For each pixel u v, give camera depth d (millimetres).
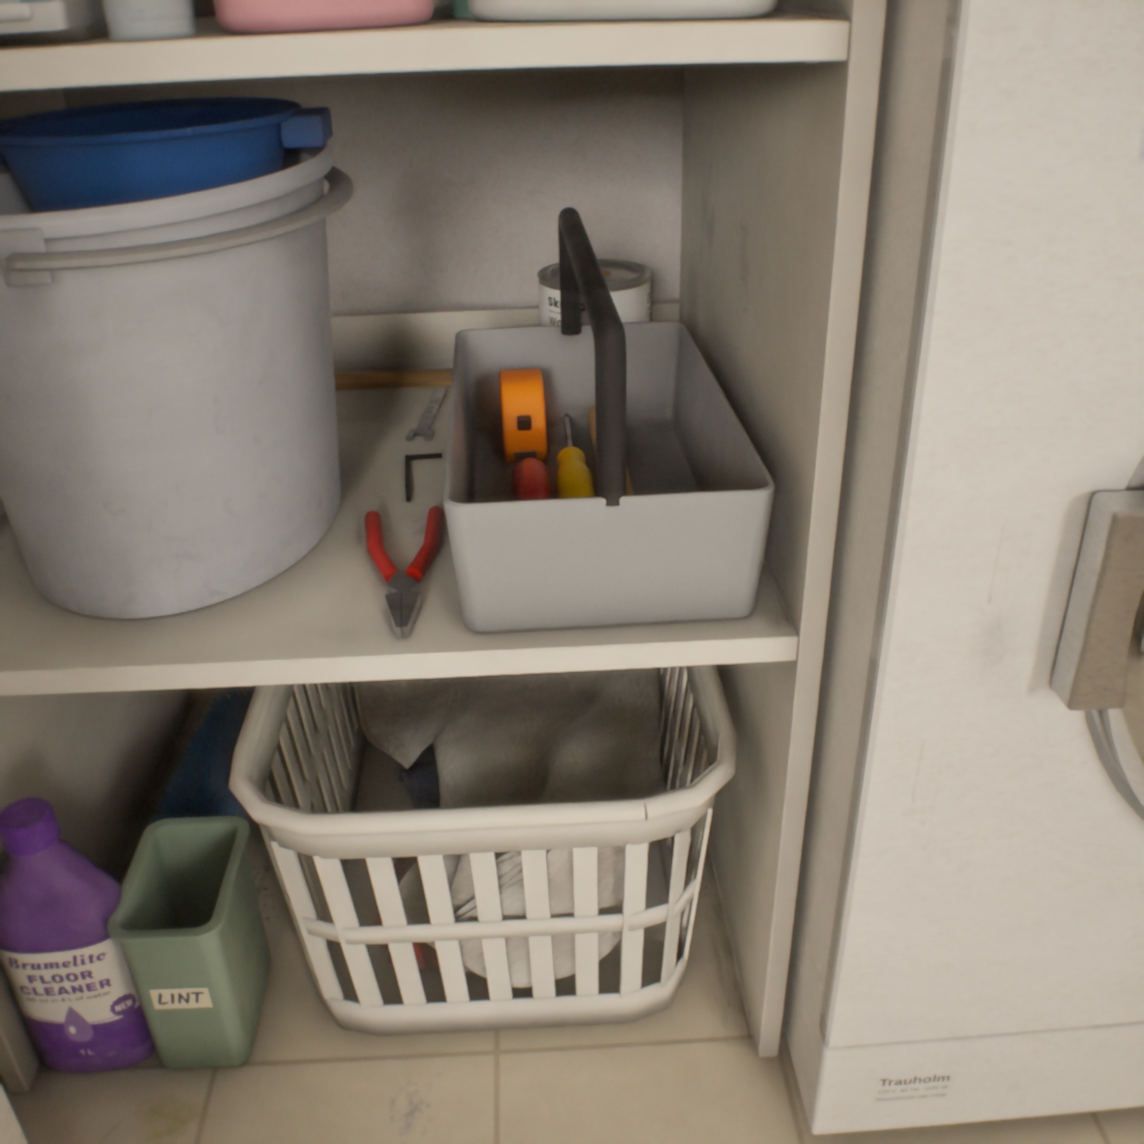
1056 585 582
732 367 876
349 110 1138
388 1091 866
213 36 541
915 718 620
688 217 1063
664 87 1143
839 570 677
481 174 1176
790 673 723
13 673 679
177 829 910
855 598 645
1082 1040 770
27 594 764
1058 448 544
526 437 924
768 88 705
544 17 558
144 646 702
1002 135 471
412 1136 831
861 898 686
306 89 1126
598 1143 823
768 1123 834
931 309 508
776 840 787
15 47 538
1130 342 519
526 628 703
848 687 668
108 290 613
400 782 1197
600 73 1134
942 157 479
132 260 587
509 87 1136
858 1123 801
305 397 761
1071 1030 766
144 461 671
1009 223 489
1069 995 743
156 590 719
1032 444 542
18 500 702
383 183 1175
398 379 1127
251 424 711
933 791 647
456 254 1216
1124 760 612
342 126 1145
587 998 897
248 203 643
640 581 689
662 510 663
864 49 529
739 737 917
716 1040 902
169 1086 871
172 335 644
